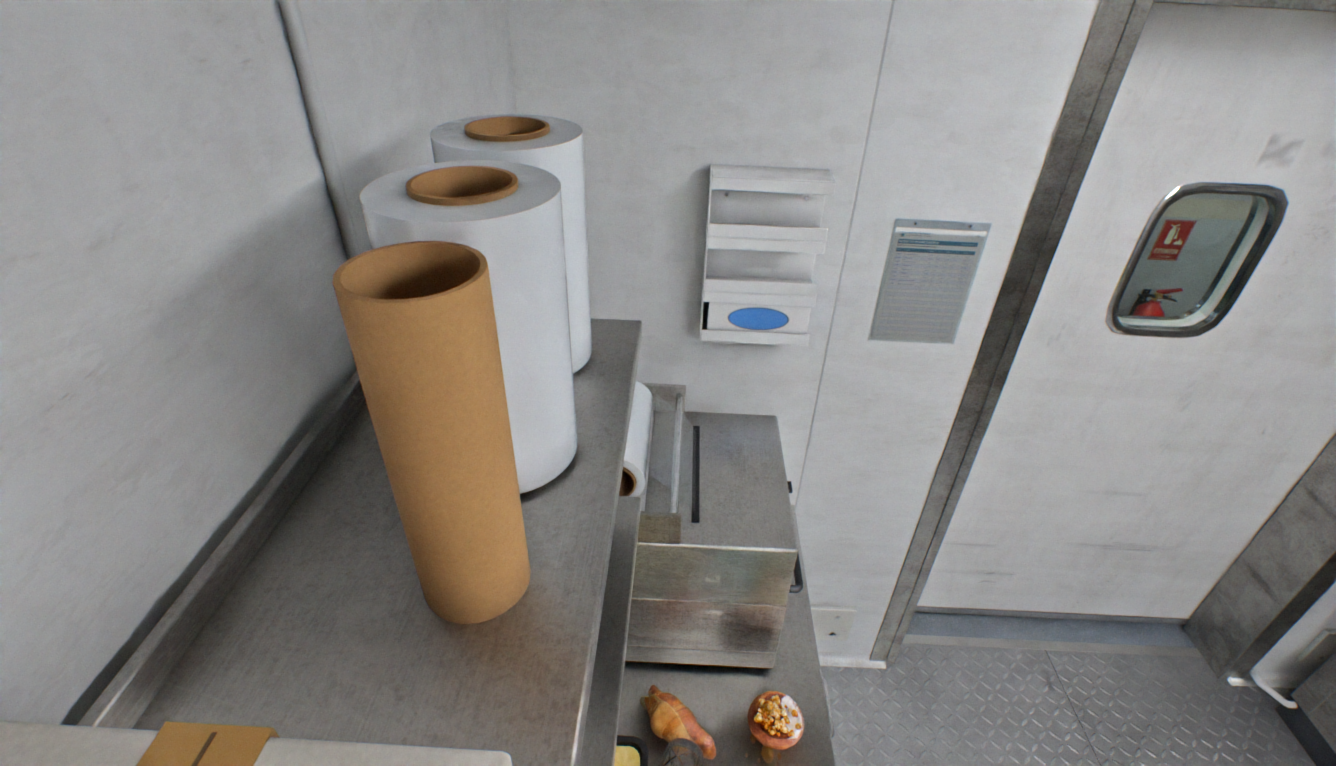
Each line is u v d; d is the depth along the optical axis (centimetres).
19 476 36.6
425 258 40.3
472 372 37.7
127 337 43.4
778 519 126.9
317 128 62.7
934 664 244.8
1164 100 151.6
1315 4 120.0
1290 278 175.5
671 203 148.0
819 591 223.7
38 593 38.1
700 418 152.7
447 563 44.8
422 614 49.2
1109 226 169.3
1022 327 161.2
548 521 57.5
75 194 39.2
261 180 56.3
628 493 124.3
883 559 213.2
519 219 46.2
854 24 126.0
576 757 41.4
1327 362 190.0
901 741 220.5
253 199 55.4
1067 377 196.5
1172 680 242.1
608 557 56.6
